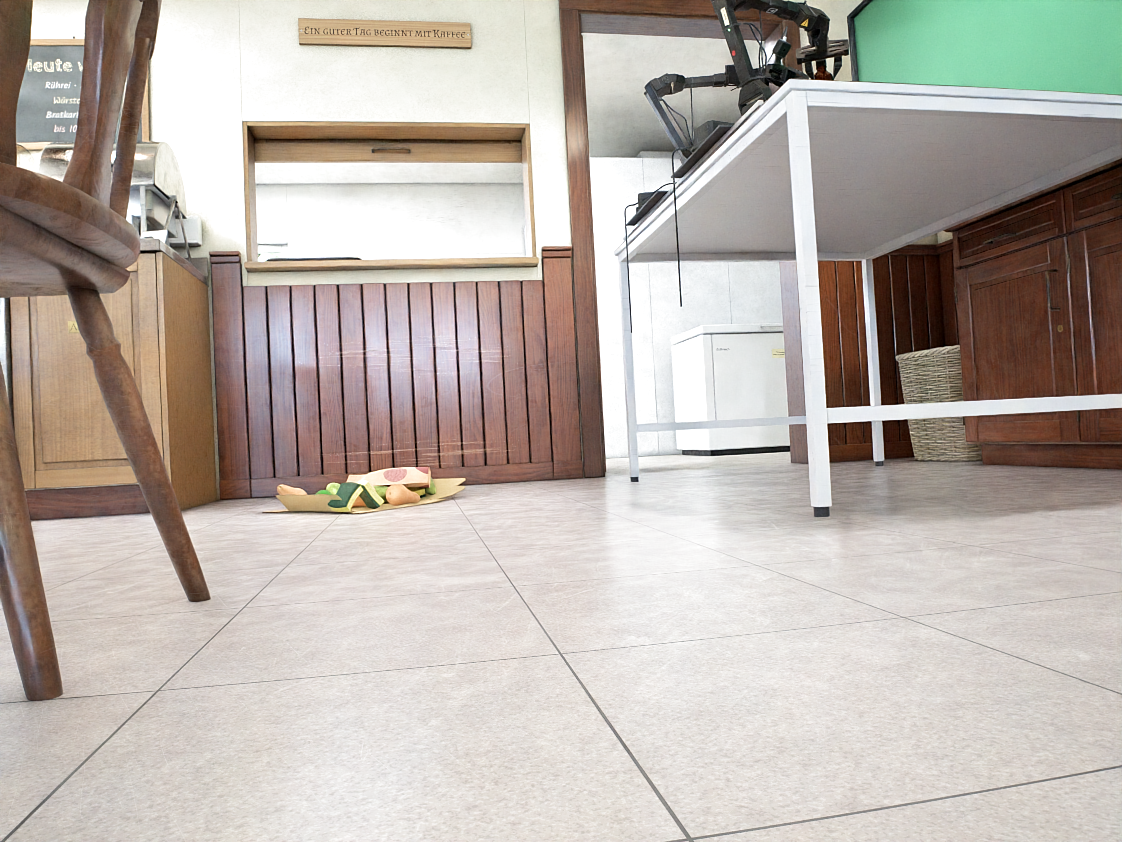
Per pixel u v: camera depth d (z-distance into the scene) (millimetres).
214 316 3177
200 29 3209
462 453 3342
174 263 2717
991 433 2749
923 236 2790
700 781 420
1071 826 346
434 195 7692
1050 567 932
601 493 2498
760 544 1253
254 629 834
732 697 550
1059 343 2429
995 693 523
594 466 3424
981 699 514
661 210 2423
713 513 1744
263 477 3194
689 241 2839
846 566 1021
